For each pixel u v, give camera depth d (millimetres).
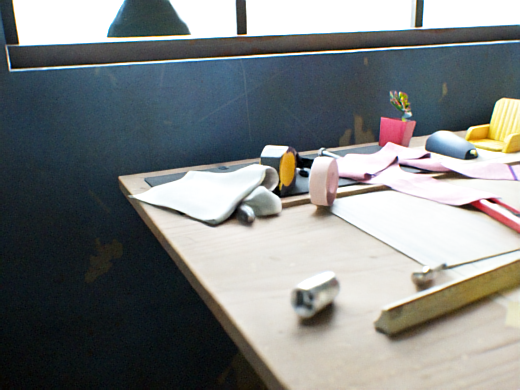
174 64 1081
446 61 1340
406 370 447
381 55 1262
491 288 562
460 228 726
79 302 1133
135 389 1239
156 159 1117
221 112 1146
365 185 926
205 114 1133
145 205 858
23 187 1030
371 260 647
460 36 1402
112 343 1187
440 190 868
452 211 788
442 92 1359
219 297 572
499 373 440
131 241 1142
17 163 1015
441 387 426
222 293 580
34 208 1048
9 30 1032
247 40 1181
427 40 1365
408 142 1147
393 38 1325
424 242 686
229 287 592
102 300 1152
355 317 527
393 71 1287
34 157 1024
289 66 1179
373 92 1280
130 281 1165
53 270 1094
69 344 1148
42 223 1061
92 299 1142
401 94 1154
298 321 523
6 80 971
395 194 868
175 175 999
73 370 1168
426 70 1323
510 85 1442
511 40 1471
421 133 1368
